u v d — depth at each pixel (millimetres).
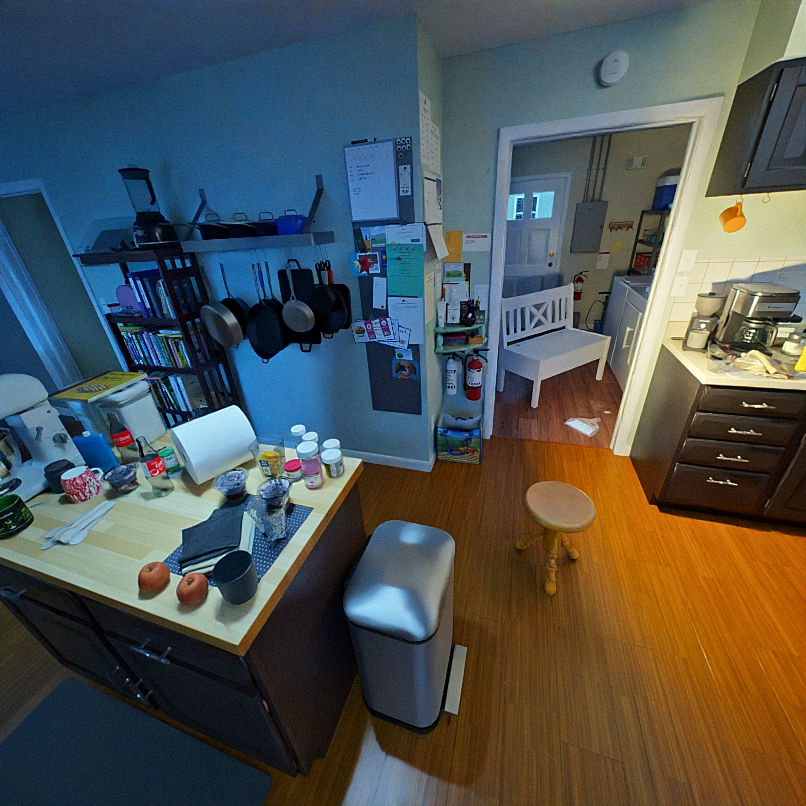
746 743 1199
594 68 1756
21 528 1026
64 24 1390
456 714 1284
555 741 1234
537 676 1409
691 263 1984
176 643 856
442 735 1267
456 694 1337
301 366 2523
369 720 1318
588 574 1787
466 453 2635
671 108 1725
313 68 1679
